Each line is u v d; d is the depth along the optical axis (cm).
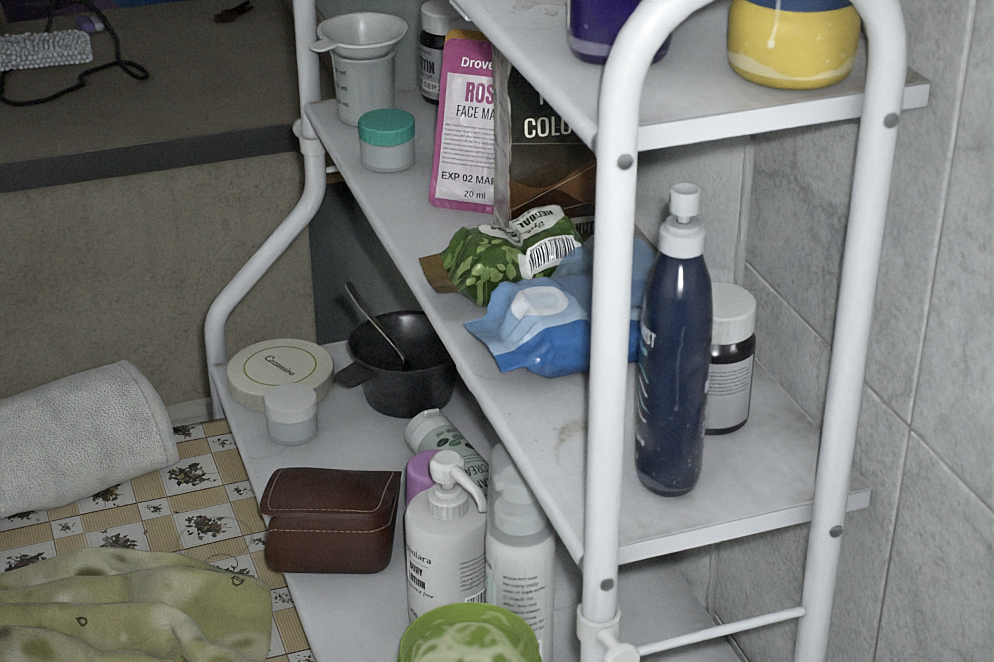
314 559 126.4
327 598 125.2
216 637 128.1
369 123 130.4
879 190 82.3
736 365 97.6
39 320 207.8
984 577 87.1
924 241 87.0
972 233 82.6
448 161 124.9
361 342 148.0
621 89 74.6
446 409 146.8
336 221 238.6
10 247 201.6
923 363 89.2
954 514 88.9
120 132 201.8
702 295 88.6
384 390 143.5
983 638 88.3
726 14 90.4
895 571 96.2
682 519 93.3
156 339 214.7
